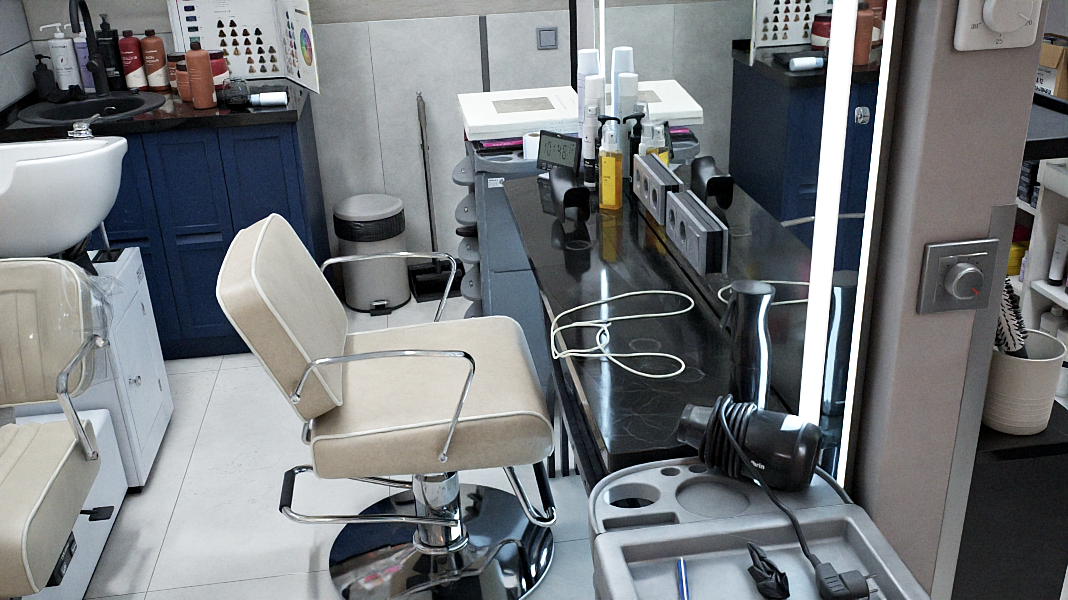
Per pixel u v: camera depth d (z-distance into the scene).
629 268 1.895
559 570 2.451
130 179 3.284
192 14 3.646
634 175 2.110
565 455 2.797
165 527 2.675
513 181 2.449
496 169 2.640
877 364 1.172
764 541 1.155
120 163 2.683
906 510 1.222
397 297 3.940
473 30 3.847
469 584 2.375
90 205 2.541
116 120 3.199
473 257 2.945
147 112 3.293
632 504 1.903
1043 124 1.121
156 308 3.477
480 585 2.374
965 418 1.176
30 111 3.358
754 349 1.310
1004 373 1.227
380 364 2.349
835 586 1.051
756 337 1.307
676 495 1.243
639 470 1.281
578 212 2.212
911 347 1.126
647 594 1.092
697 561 1.140
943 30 0.980
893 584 1.056
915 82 1.026
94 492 2.505
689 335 1.619
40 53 3.657
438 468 2.120
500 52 3.895
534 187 2.396
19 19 3.540
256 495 2.798
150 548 2.593
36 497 1.951
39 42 3.641
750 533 1.149
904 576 1.061
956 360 1.142
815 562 1.101
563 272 1.889
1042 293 2.871
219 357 3.614
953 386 1.156
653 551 1.138
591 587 2.389
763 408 1.351
